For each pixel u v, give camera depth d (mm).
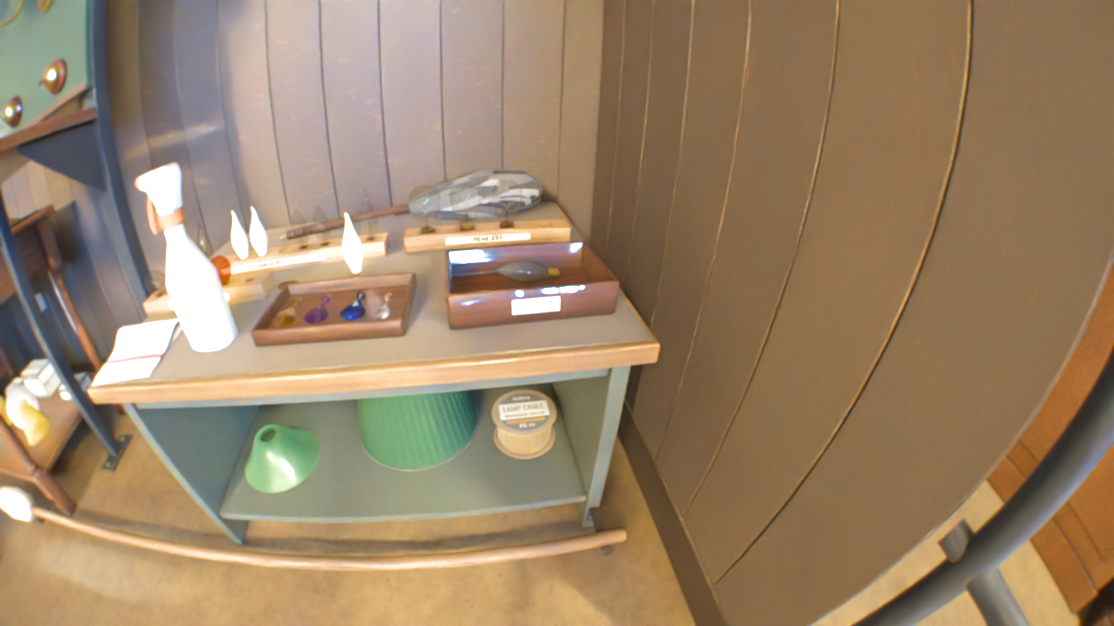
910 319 243
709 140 506
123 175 685
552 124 939
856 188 282
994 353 162
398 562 611
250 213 888
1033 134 98
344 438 831
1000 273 152
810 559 354
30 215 441
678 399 694
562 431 884
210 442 641
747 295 478
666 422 747
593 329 503
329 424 861
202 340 421
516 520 817
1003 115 117
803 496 379
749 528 480
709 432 592
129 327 433
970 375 184
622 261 909
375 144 879
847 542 303
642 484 869
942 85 160
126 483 703
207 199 826
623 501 861
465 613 634
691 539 649
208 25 563
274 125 784
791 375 405
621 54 737
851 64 242
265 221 913
